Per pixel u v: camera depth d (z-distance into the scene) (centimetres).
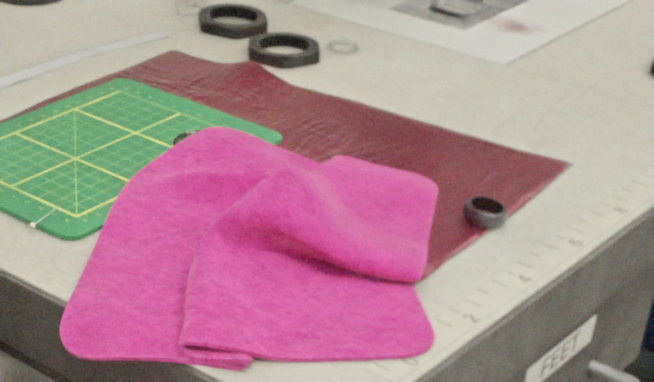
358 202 70.3
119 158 76.2
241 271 64.0
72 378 64.8
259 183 65.2
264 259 64.9
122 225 69.2
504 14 98.3
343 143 78.7
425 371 58.5
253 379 57.8
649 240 73.0
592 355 75.4
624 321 77.3
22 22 96.5
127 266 65.8
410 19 97.3
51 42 93.0
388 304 62.8
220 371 58.4
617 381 74.5
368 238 66.0
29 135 78.8
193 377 58.6
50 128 79.7
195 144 76.3
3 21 96.6
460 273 65.7
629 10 99.2
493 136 79.7
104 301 62.9
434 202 70.9
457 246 68.0
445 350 59.9
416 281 63.9
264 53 89.0
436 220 70.4
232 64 88.3
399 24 96.4
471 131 80.3
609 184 74.3
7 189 72.7
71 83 86.6
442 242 68.3
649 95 85.2
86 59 90.3
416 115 82.4
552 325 66.9
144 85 85.5
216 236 65.0
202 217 70.1
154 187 72.5
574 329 71.6
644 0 101.1
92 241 68.4
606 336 76.0
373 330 60.8
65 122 80.5
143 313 62.0
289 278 64.2
